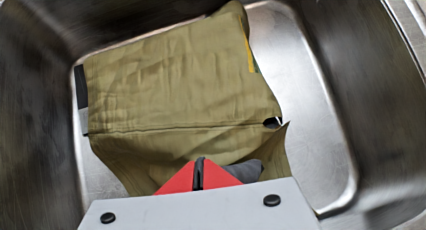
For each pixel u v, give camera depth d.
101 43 0.477
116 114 0.348
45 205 0.324
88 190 0.418
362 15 0.271
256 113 0.339
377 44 0.260
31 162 0.323
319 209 0.367
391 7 0.222
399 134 0.257
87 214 0.107
